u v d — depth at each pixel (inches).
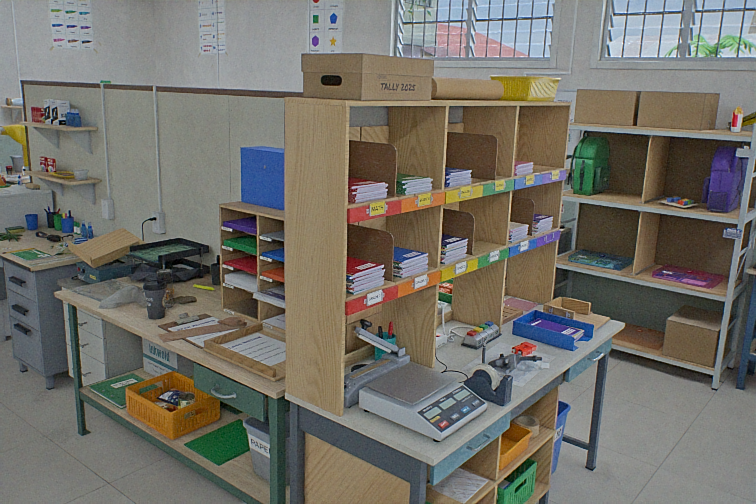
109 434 130.38
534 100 108.62
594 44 181.87
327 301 78.52
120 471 118.25
